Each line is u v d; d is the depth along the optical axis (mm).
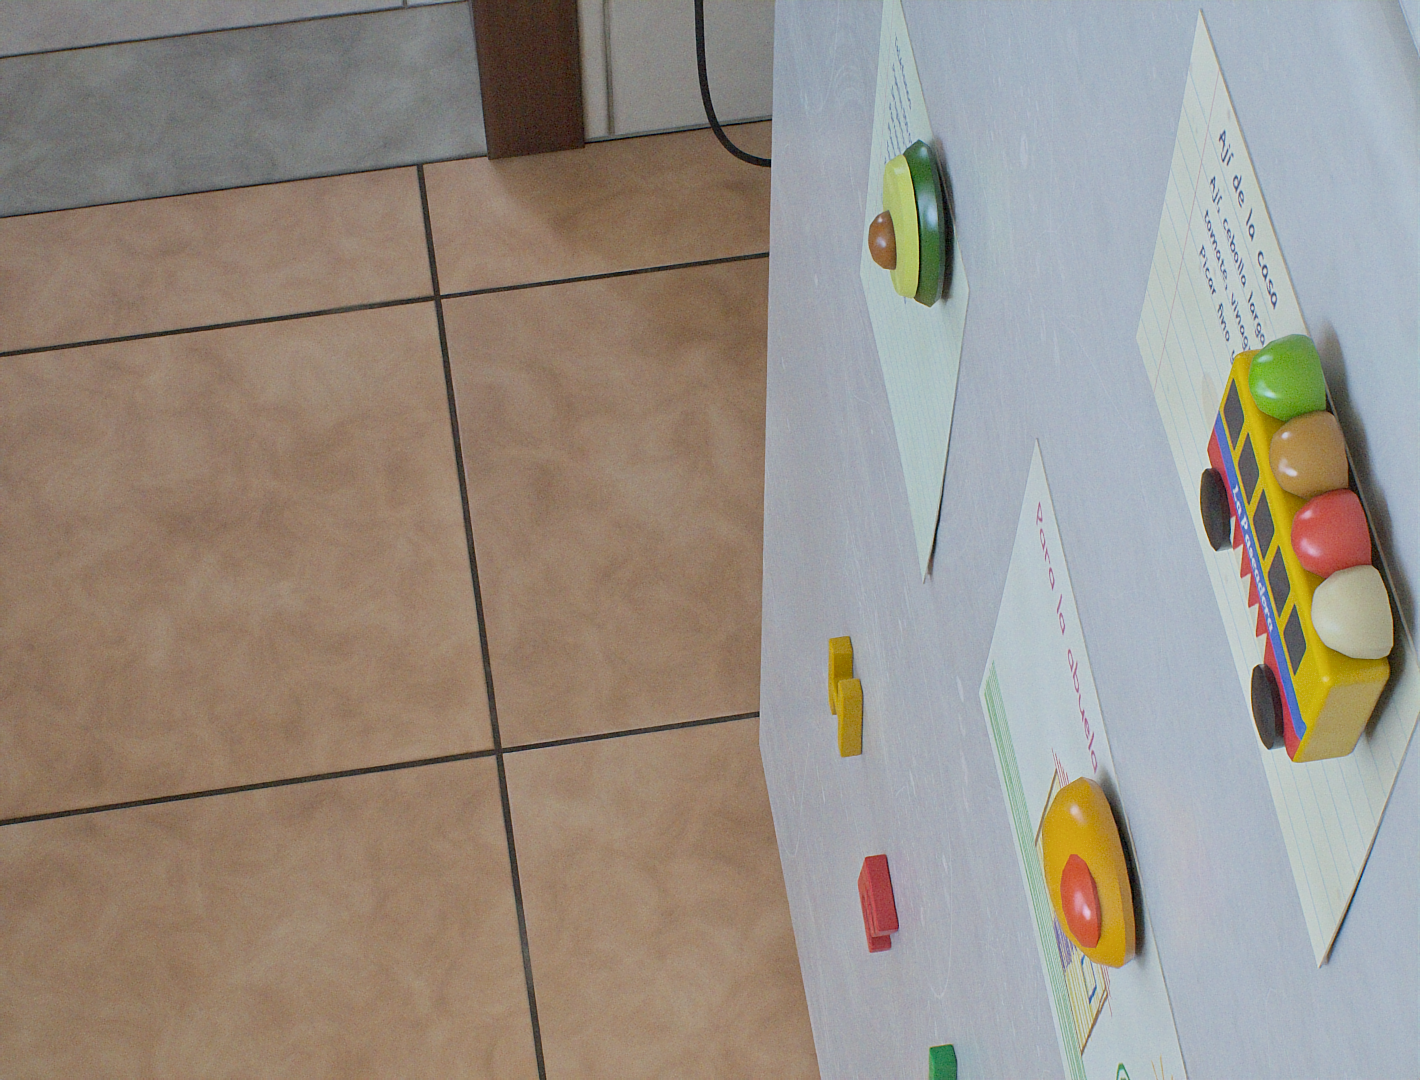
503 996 1724
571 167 2033
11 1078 1698
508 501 1896
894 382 1021
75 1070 1700
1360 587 488
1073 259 714
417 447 1917
